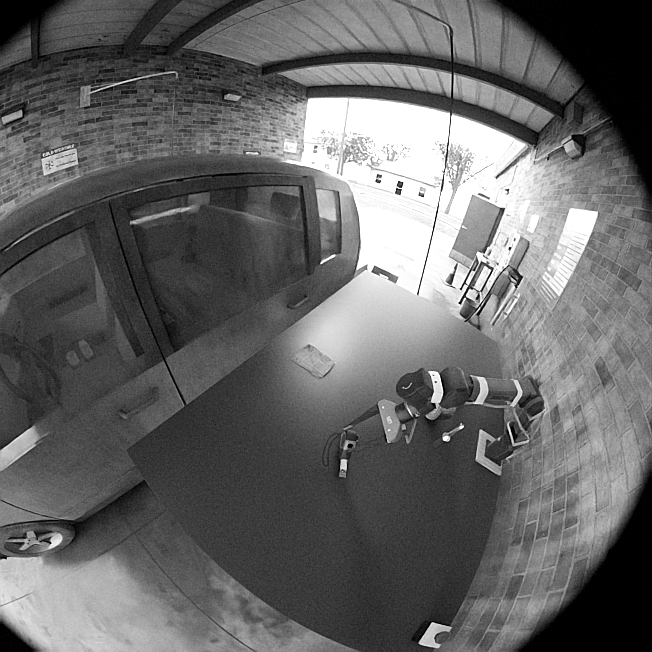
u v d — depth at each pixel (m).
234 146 3.267
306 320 1.013
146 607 0.475
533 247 1.425
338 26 0.946
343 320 1.038
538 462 0.518
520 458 0.676
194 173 0.570
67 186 0.356
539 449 0.561
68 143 1.400
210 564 0.771
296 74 2.619
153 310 0.614
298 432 0.623
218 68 1.989
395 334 0.996
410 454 0.569
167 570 0.692
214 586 0.674
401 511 0.440
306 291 1.223
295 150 4.290
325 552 0.373
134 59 1.140
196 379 0.868
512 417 0.969
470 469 0.504
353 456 0.571
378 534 0.399
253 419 0.643
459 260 4.963
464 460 0.532
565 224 0.755
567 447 0.369
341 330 0.982
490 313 2.372
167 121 2.195
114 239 0.466
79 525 0.715
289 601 0.276
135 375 0.636
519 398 0.318
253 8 0.713
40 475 0.401
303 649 0.387
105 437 0.605
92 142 1.645
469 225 4.315
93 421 0.547
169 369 0.733
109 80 1.171
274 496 0.481
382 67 1.717
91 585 0.451
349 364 0.836
